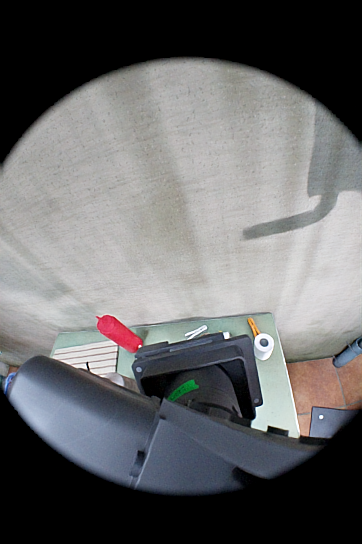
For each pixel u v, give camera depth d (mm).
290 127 211
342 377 935
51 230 340
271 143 228
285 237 351
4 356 1253
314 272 429
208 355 150
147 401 74
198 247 374
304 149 230
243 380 159
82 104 191
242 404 161
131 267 422
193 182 274
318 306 553
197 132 222
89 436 51
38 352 1019
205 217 321
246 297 513
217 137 226
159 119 211
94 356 604
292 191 279
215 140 229
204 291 493
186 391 117
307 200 289
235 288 481
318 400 908
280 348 488
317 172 253
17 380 53
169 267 421
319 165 245
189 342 174
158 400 92
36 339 835
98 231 344
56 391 55
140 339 594
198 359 147
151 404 68
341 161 236
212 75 173
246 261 403
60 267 424
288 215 313
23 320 670
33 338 827
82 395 57
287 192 281
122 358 583
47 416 50
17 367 1518
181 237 355
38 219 320
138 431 55
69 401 55
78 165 251
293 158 241
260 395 160
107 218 323
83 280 462
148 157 246
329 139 215
